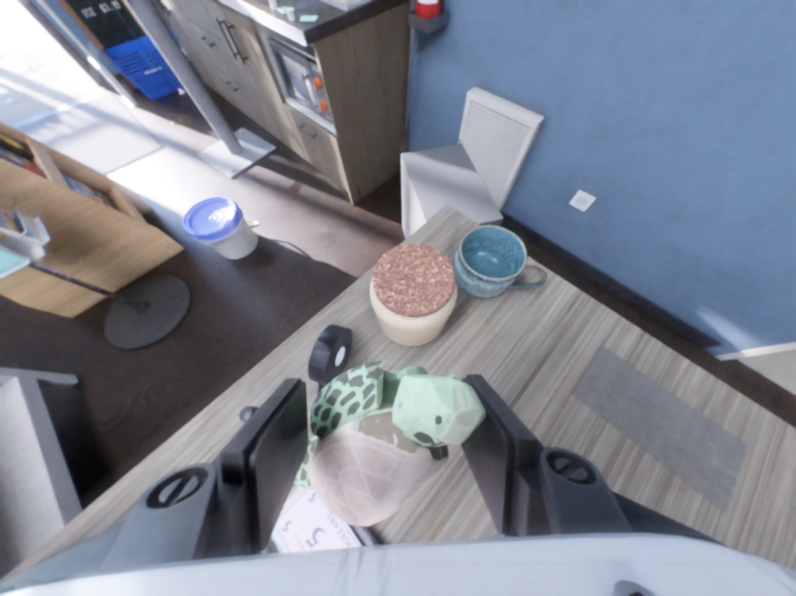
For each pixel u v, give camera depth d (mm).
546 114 1086
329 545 288
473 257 456
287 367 385
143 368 1302
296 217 1737
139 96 2464
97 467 1115
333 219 1722
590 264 1413
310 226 1698
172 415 1201
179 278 1518
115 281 1473
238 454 56
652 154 935
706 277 1072
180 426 1179
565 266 1518
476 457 83
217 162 1991
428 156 1180
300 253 1602
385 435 76
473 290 408
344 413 87
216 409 361
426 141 1663
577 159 1116
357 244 1624
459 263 396
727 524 295
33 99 2471
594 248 1334
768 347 1082
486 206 1035
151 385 1263
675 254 1095
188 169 1979
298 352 394
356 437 79
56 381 1187
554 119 1078
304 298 1460
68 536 303
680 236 1040
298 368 383
